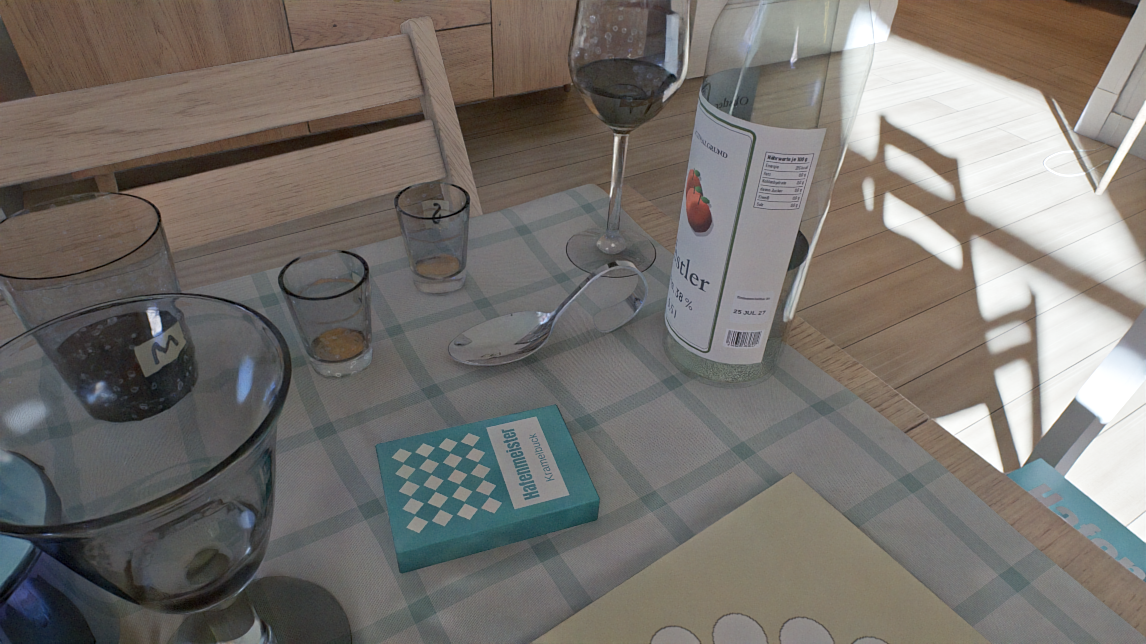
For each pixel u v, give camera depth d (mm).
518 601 311
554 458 350
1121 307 1771
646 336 449
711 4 2613
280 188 630
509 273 493
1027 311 1742
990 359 1601
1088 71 3051
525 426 365
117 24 1512
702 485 363
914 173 2269
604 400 405
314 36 1728
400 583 315
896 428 397
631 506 351
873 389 423
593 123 2452
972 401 1497
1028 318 1721
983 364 1587
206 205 601
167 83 573
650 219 557
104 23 1499
